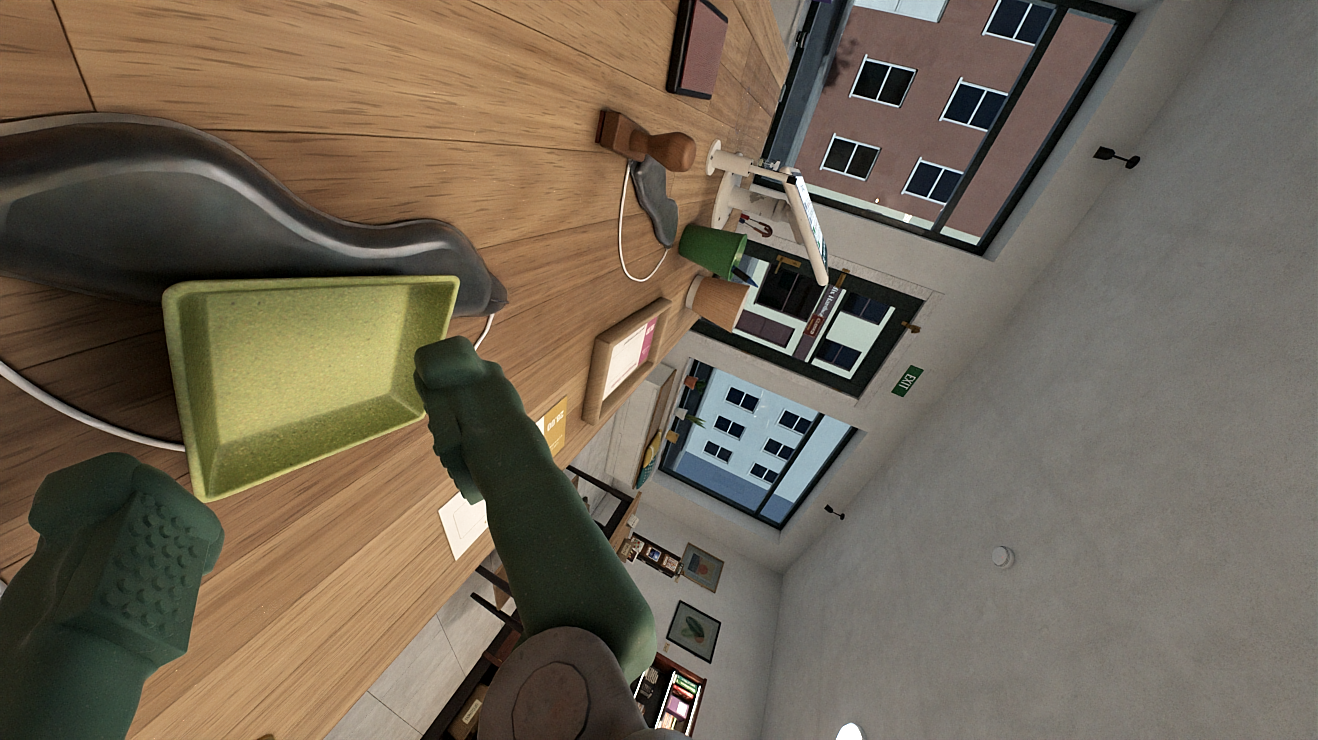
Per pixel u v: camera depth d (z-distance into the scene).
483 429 0.081
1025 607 1.443
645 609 0.051
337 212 0.127
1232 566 0.862
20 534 0.075
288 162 0.108
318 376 0.134
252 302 0.102
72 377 0.079
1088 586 1.237
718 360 3.526
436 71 0.138
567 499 0.065
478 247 0.195
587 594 0.052
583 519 0.063
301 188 0.114
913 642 1.976
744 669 3.612
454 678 2.621
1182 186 1.454
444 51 0.137
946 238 2.547
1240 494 0.911
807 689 2.803
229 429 0.115
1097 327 1.670
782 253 2.851
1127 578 1.122
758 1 0.427
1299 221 0.974
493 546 0.357
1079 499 1.423
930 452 2.662
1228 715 0.725
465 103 0.155
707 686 3.421
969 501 2.058
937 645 1.803
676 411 4.096
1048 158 2.124
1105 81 1.810
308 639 0.182
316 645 0.189
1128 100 1.742
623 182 0.311
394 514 0.212
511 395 0.091
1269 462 0.871
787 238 2.787
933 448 2.646
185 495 0.073
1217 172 1.307
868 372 2.995
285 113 0.102
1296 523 0.763
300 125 0.107
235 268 0.098
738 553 4.729
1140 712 0.909
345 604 0.200
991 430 2.129
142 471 0.066
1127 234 1.679
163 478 0.069
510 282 0.230
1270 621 0.734
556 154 0.221
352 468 0.173
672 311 0.657
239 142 0.095
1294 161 1.029
